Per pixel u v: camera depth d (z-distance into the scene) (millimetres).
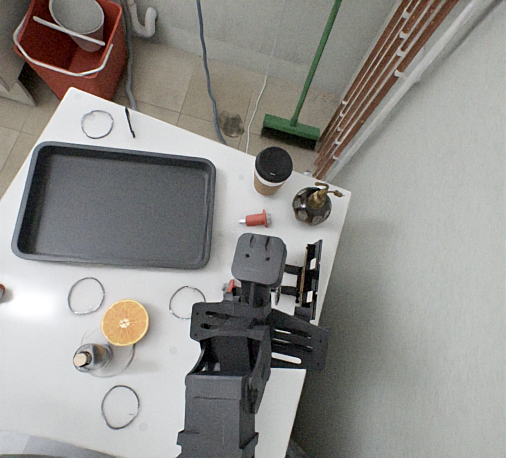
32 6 1383
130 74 1646
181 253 617
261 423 568
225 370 304
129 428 538
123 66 1644
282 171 577
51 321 562
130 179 640
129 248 606
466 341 550
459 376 547
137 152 627
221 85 1730
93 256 593
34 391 534
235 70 1765
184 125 1640
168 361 571
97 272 592
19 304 562
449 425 547
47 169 621
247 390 254
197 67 1736
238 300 409
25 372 538
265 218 628
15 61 1392
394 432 675
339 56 1591
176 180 653
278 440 565
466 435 515
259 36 1579
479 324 533
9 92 1496
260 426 566
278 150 588
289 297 630
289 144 1699
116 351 564
